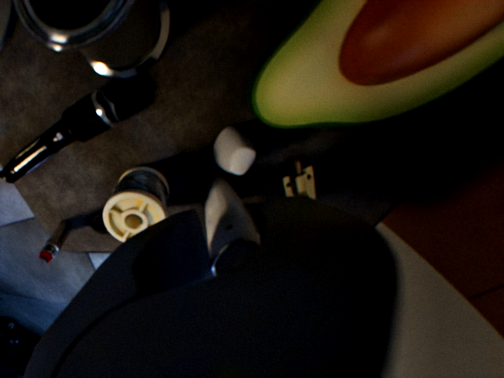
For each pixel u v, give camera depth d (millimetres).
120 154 136
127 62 52
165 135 102
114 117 102
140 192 111
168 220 72
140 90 77
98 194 189
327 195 53
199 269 75
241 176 93
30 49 66
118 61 50
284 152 57
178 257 68
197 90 60
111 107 97
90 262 1338
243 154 61
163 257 64
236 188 104
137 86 75
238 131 61
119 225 149
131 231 145
